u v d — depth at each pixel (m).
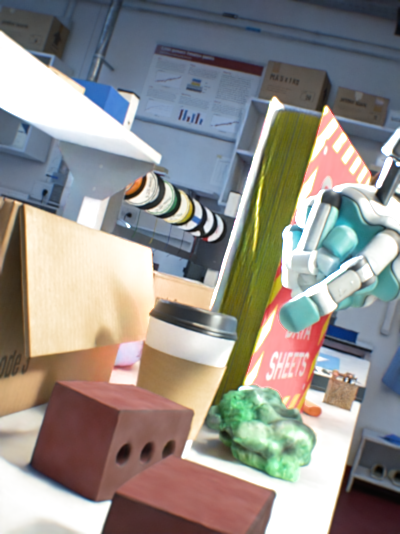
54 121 1.273
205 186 4.891
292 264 0.502
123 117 1.367
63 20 5.225
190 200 2.094
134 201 1.744
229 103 4.905
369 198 0.506
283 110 0.650
